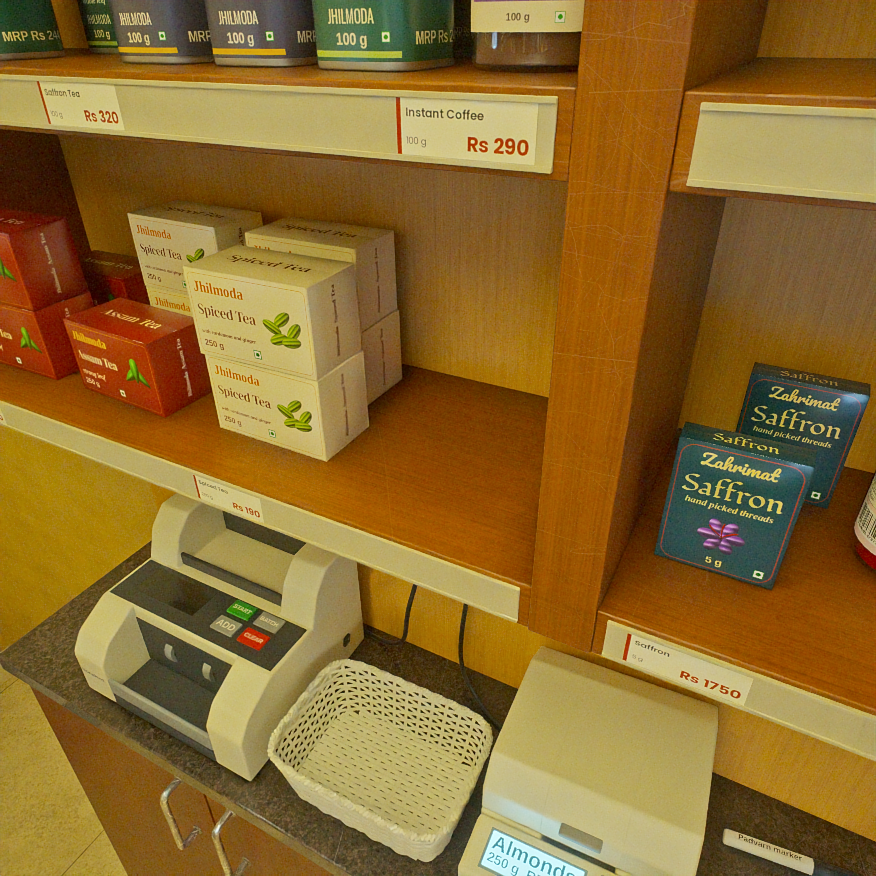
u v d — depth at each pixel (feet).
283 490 1.791
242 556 3.160
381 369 2.190
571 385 1.182
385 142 1.131
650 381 1.286
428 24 1.234
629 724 2.247
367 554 1.695
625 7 0.876
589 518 1.303
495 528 1.649
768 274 1.721
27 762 5.894
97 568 4.689
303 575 2.784
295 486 1.806
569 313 1.119
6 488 4.779
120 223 2.805
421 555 1.590
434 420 2.091
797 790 2.515
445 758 2.728
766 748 2.489
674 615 1.405
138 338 2.019
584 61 0.929
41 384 2.327
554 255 1.970
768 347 1.806
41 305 2.234
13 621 6.142
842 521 1.657
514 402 2.182
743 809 2.555
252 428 1.996
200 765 2.731
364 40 1.223
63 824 5.436
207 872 3.494
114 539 4.344
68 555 4.822
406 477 1.835
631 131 0.942
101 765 3.484
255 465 1.892
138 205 2.702
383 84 1.090
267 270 1.749
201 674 2.881
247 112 1.234
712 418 1.977
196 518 3.129
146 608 2.887
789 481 1.324
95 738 3.304
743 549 1.444
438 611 3.030
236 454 1.941
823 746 2.358
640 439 1.362
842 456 1.616
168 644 2.896
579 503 1.297
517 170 1.043
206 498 1.927
